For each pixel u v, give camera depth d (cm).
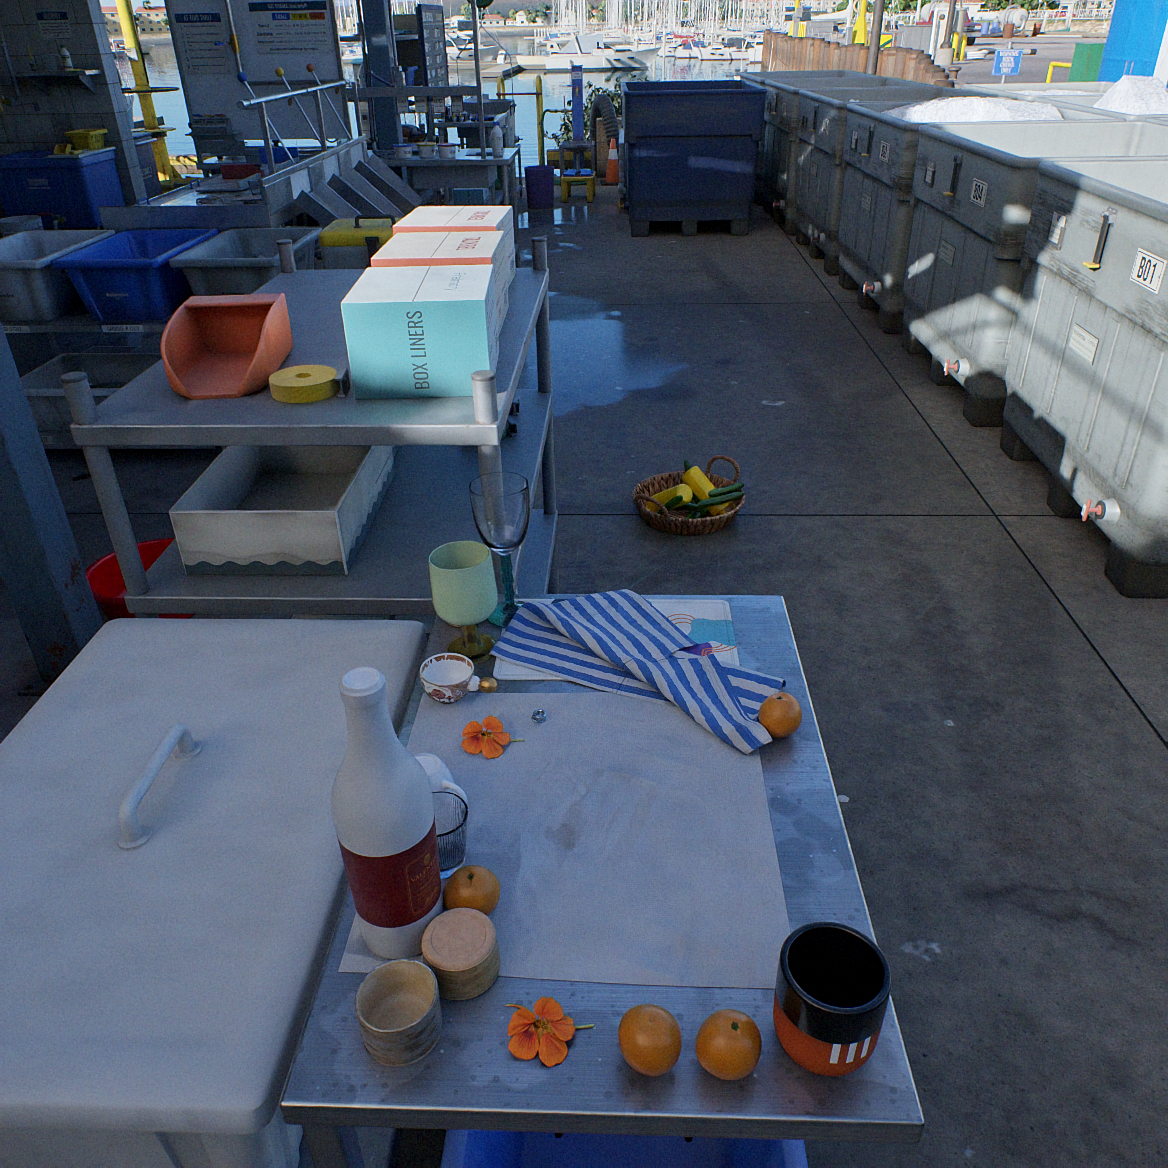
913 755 230.5
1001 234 368.1
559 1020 75.9
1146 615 282.1
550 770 102.9
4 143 754.8
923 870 199.5
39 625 250.4
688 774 101.9
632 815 96.8
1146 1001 172.2
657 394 456.5
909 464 380.1
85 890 94.1
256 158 551.7
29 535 236.1
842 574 306.0
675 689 112.0
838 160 616.3
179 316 143.8
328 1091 72.3
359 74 785.8
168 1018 81.8
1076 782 221.5
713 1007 77.9
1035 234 345.6
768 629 126.0
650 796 99.1
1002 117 523.5
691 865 90.9
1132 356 279.8
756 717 107.8
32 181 711.6
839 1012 67.0
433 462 186.1
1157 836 206.5
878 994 68.3
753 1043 70.8
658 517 327.3
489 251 156.8
